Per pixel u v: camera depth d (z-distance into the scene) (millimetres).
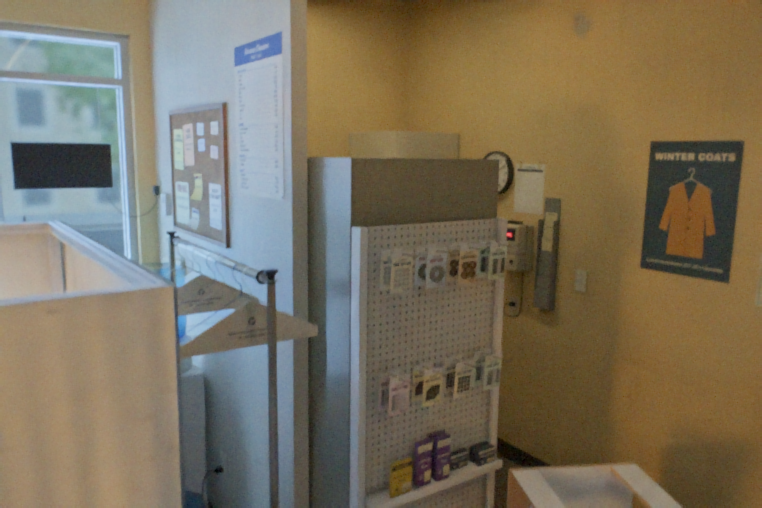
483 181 2215
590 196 3178
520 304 3639
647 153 2899
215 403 2932
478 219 2228
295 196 2103
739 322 2615
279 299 2241
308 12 3853
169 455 1399
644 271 2961
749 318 2581
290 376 2217
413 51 4275
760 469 2593
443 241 2104
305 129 2088
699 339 2764
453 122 3994
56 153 3248
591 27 3094
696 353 2781
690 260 2767
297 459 2259
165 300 1344
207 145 2704
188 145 2916
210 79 2642
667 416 2922
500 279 2258
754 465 2611
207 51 2645
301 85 2057
